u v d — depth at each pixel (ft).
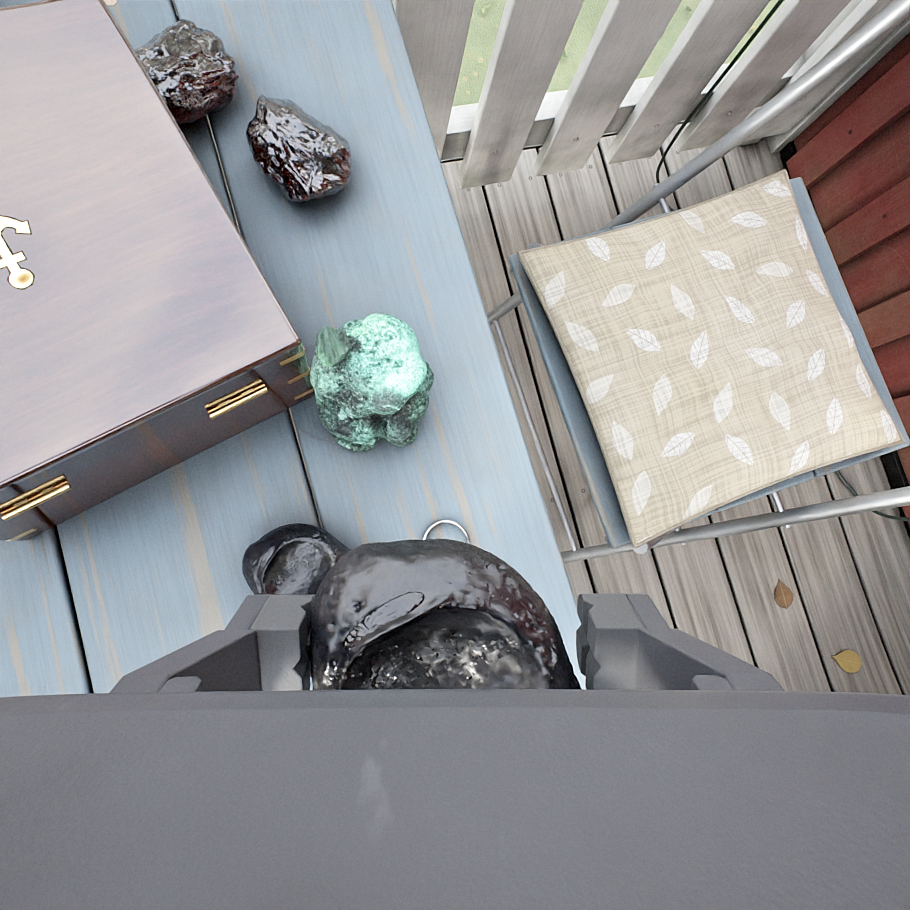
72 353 0.925
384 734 0.274
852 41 1.987
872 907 0.210
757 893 0.209
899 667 3.939
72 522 1.207
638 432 2.183
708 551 3.878
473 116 3.390
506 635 0.414
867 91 3.677
